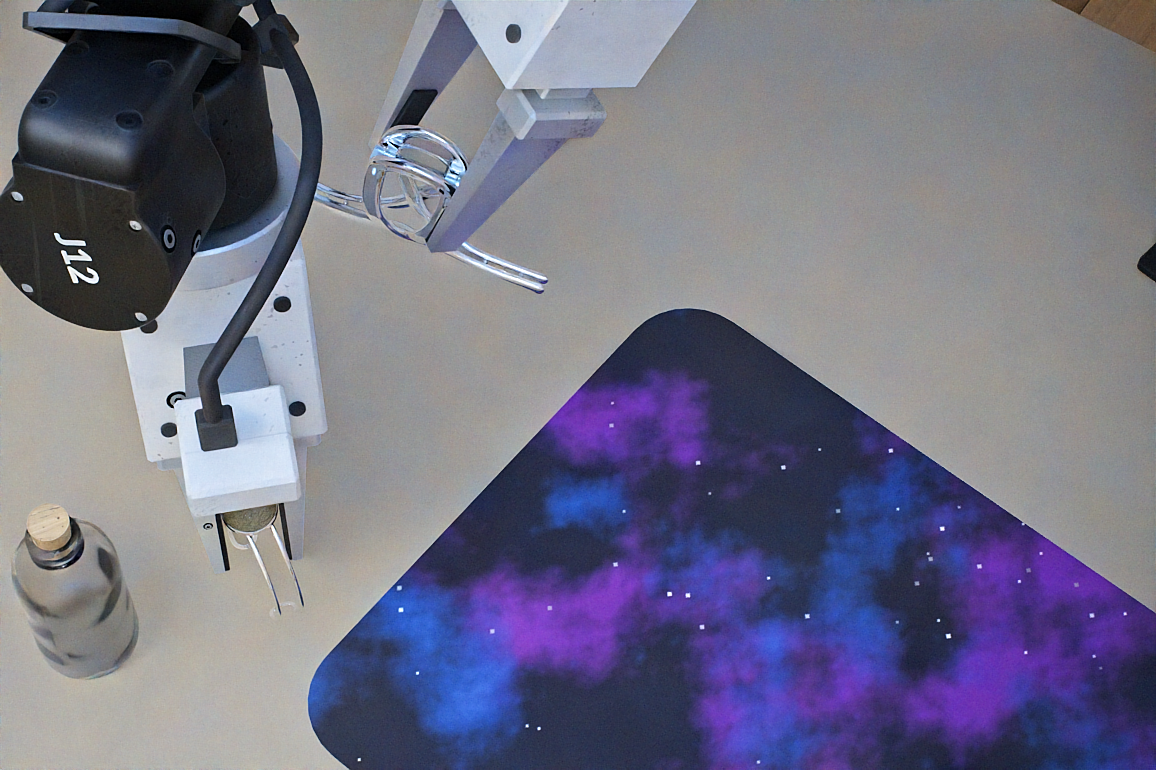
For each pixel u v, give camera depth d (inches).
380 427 38.85
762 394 38.95
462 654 36.86
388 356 39.48
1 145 41.66
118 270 27.89
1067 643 36.76
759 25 42.58
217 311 31.21
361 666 36.79
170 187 27.77
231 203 30.17
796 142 41.37
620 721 36.28
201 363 31.20
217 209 29.00
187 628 37.21
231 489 29.90
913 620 36.99
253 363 31.10
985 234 40.39
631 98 41.89
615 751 36.05
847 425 38.64
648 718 36.29
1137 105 41.57
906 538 37.66
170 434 32.49
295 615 37.27
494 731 36.24
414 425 38.85
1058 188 40.79
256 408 30.39
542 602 37.25
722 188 40.94
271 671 36.83
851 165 41.11
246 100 29.45
